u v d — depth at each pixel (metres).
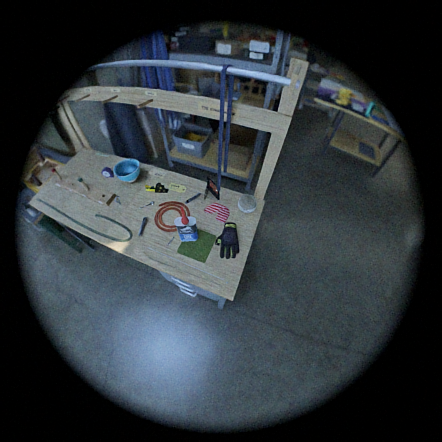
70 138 1.401
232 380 1.342
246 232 1.031
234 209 1.113
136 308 1.605
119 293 1.666
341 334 1.528
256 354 1.449
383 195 2.491
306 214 2.233
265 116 0.722
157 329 1.524
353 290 1.747
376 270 1.864
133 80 1.876
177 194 1.160
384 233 2.130
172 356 1.419
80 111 3.577
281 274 1.825
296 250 1.971
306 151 2.920
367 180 2.641
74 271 1.747
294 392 1.288
